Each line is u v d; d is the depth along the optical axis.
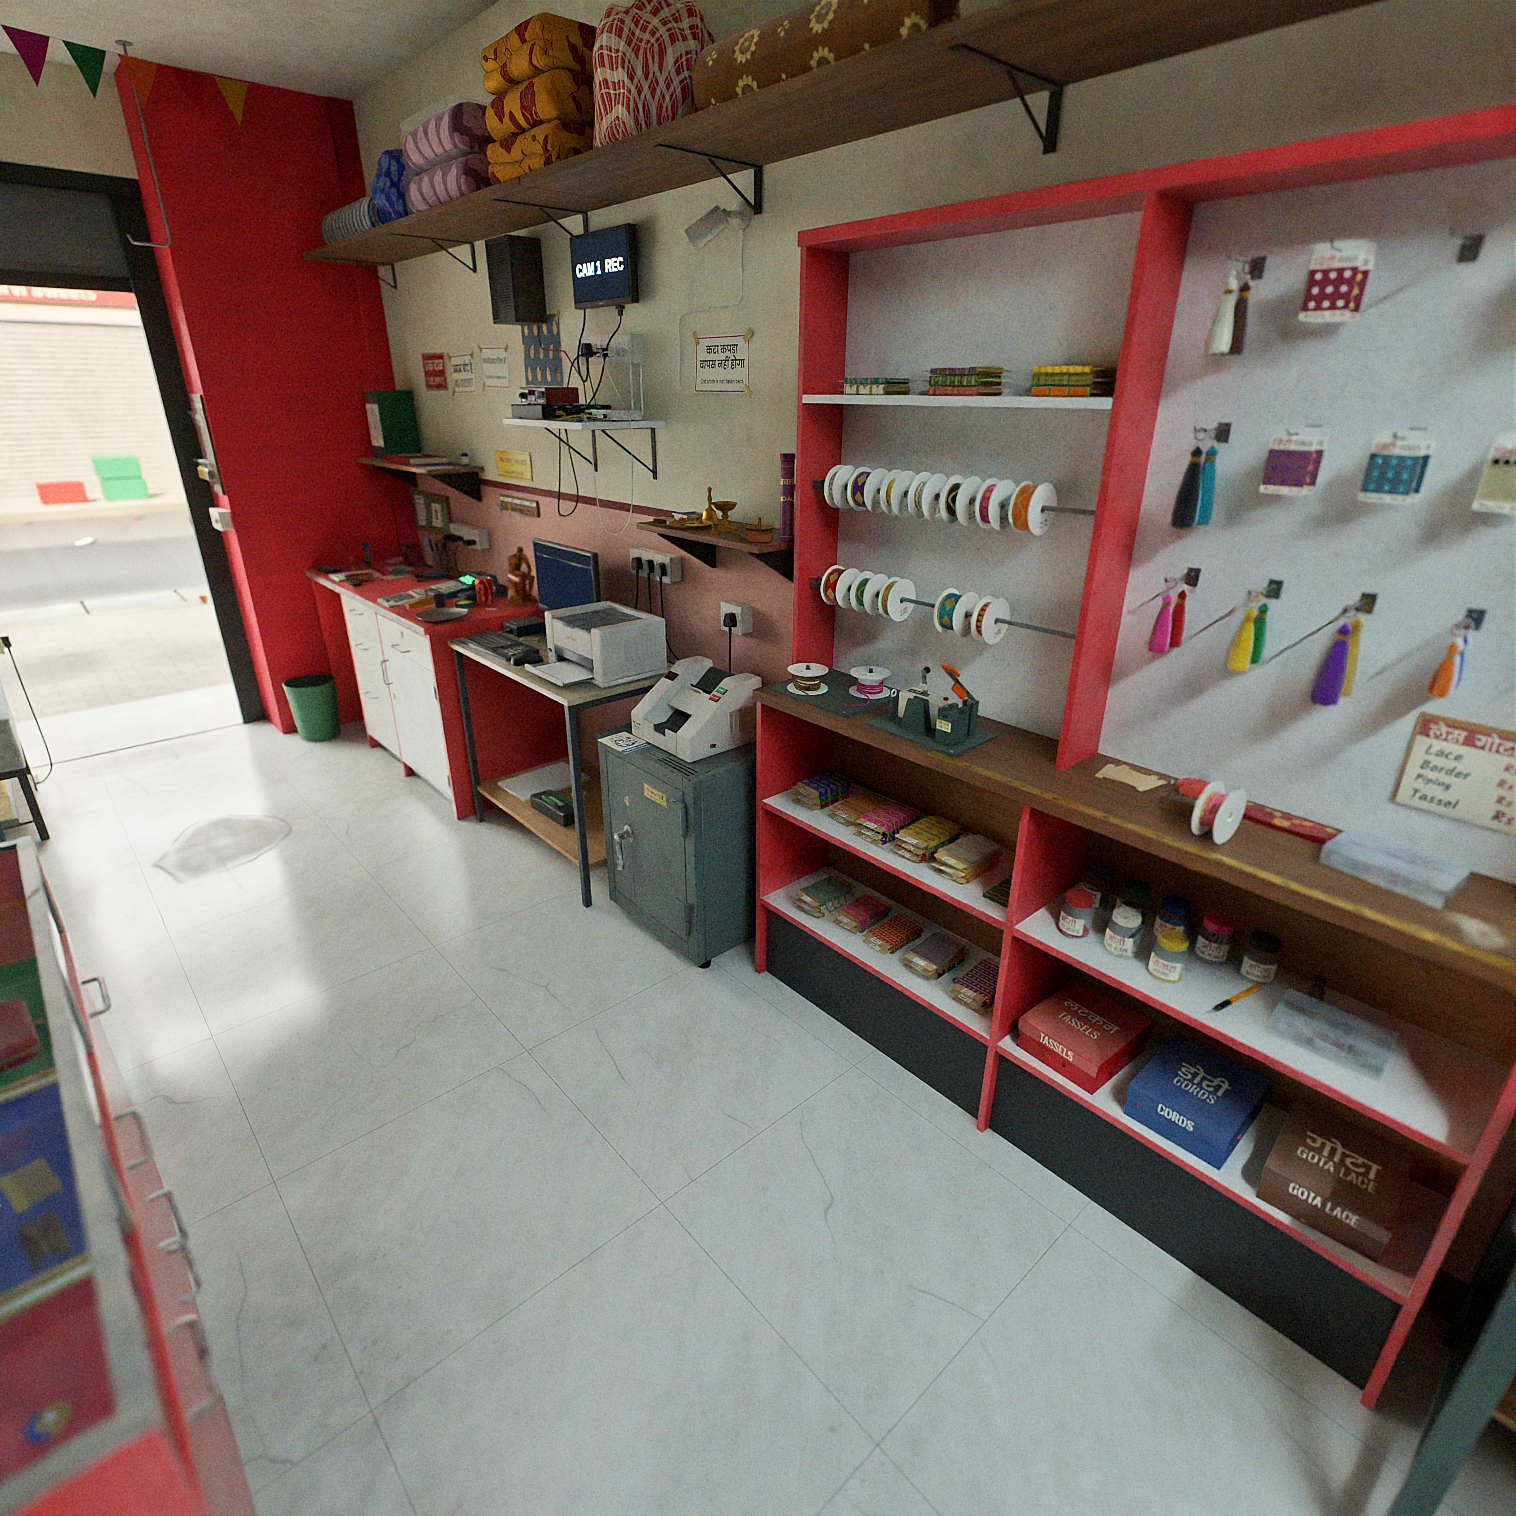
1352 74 1.243
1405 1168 1.502
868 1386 1.492
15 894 1.454
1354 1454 1.400
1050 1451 1.402
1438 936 1.205
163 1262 1.158
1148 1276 1.680
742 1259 1.708
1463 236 1.187
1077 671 1.645
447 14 2.817
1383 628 1.376
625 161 2.061
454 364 3.595
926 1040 2.099
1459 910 1.267
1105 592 1.619
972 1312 1.612
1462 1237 1.542
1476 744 1.321
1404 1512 1.153
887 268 1.889
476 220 2.796
